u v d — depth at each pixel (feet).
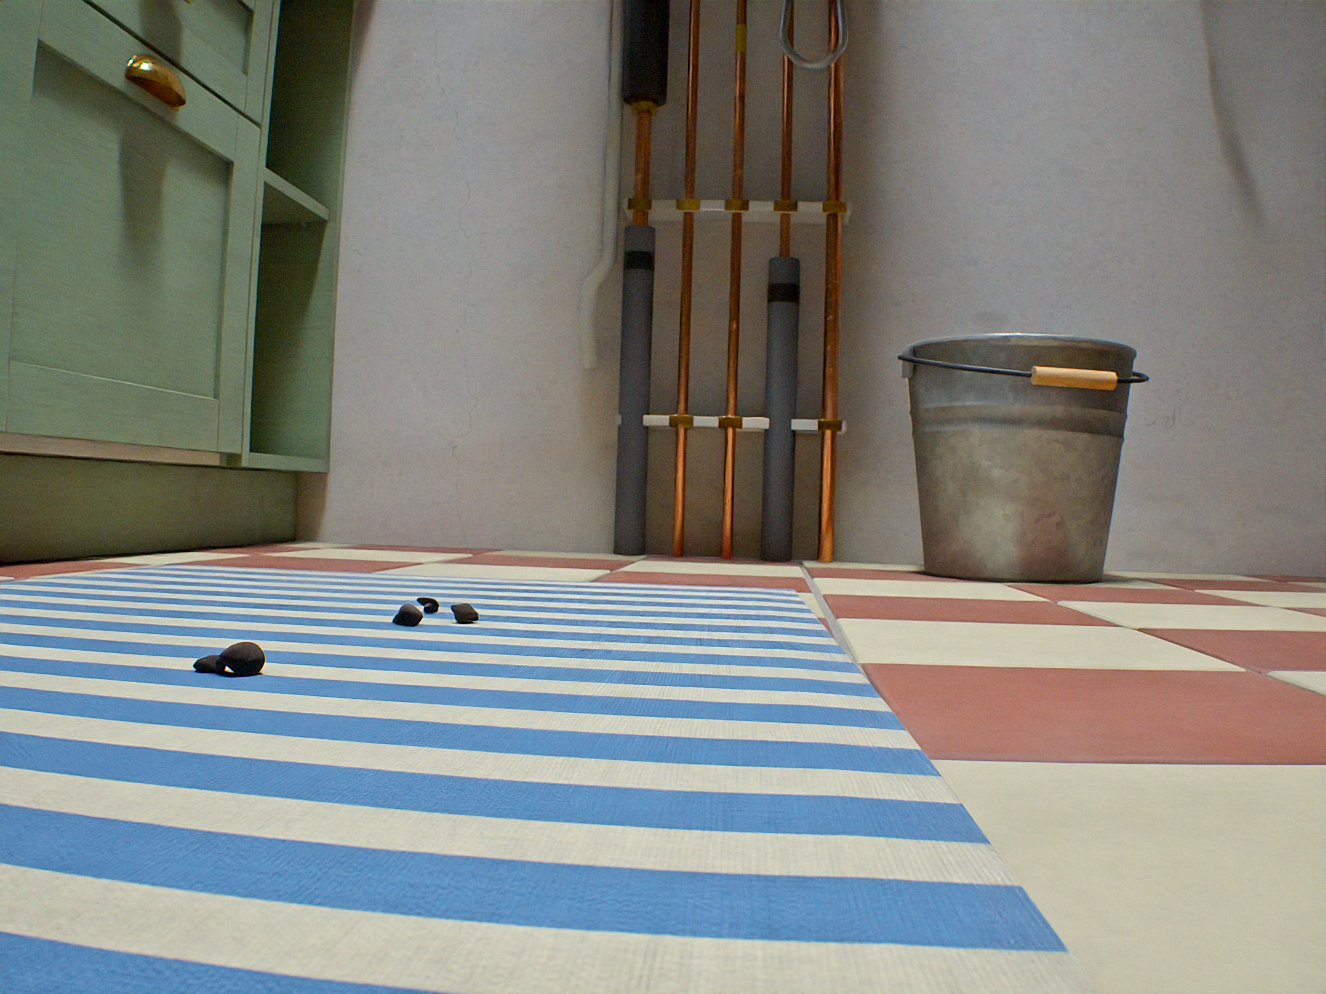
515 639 1.708
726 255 4.922
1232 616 2.616
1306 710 1.305
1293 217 4.680
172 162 3.563
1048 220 4.786
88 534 3.415
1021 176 4.794
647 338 4.736
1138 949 0.567
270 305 5.033
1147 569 4.767
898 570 4.342
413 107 5.042
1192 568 4.747
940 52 4.817
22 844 0.607
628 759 0.932
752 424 4.694
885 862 0.671
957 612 2.596
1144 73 4.734
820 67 4.565
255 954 0.489
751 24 4.892
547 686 1.281
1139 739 1.136
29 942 0.472
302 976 0.469
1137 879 0.684
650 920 0.563
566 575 3.457
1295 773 0.970
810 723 1.114
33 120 2.793
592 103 4.966
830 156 4.666
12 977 0.434
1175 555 4.754
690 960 0.512
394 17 5.047
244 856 0.627
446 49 5.025
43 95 2.824
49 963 0.453
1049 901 0.648
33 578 2.597
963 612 2.599
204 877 0.586
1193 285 4.729
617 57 4.789
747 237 4.912
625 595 2.568
